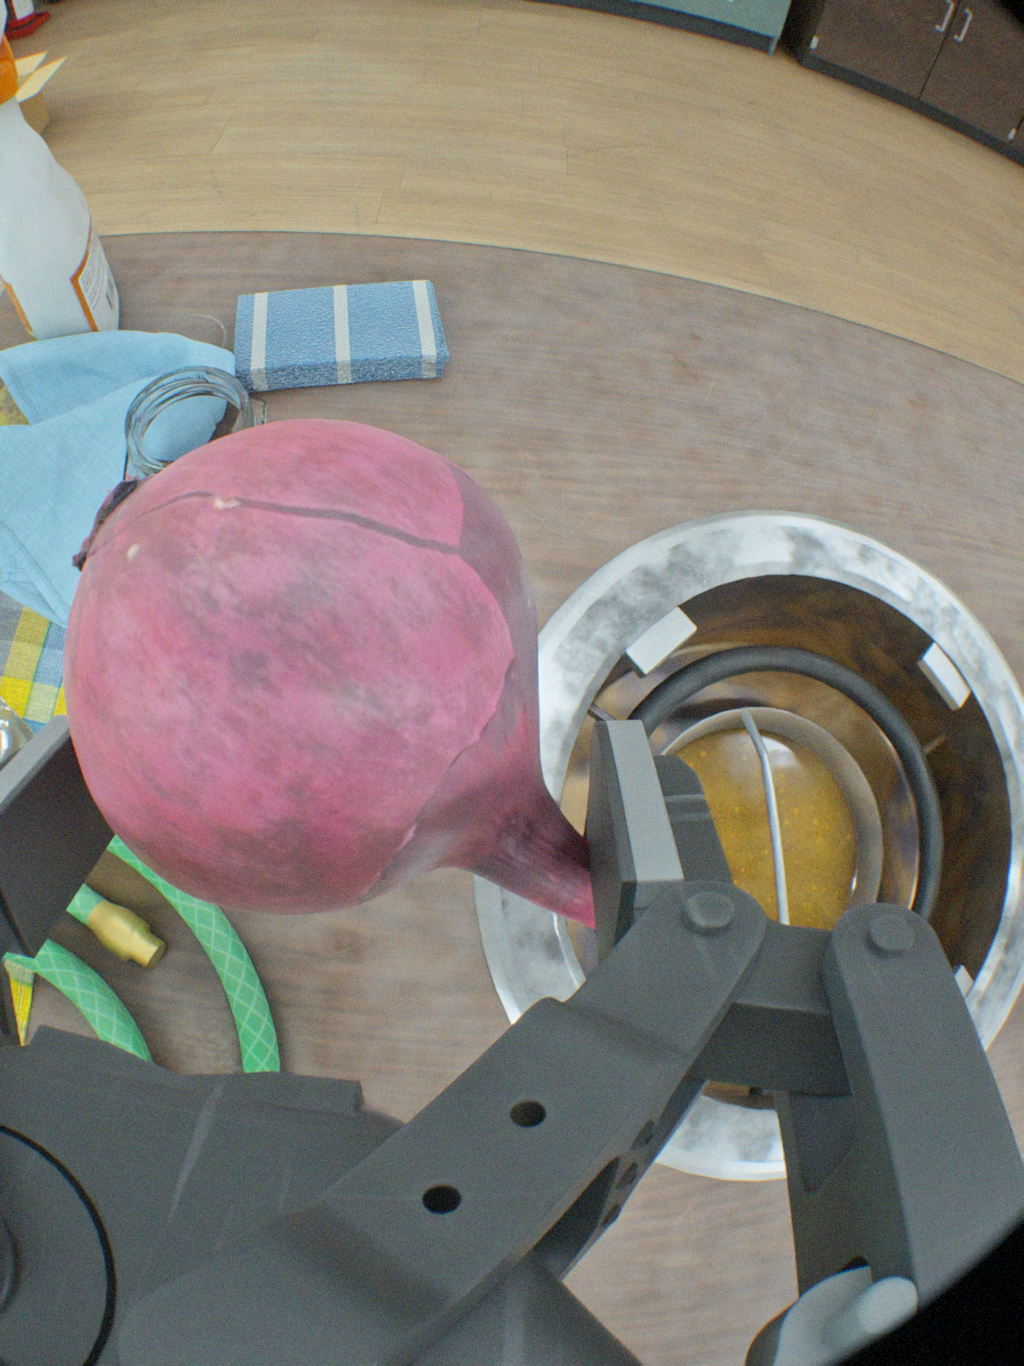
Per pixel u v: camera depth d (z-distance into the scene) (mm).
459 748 90
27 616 401
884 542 431
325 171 1632
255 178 1624
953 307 1565
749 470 449
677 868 75
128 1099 51
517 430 454
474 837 102
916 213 1739
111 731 84
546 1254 53
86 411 413
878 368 493
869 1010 51
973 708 402
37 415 425
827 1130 57
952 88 1861
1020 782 368
